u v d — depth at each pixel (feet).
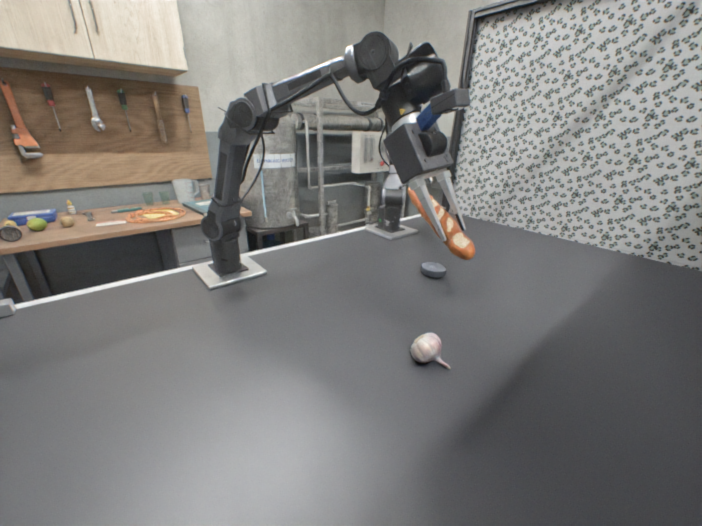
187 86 6.168
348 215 10.184
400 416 1.377
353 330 1.963
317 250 3.257
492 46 3.910
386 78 1.595
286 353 1.748
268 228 6.825
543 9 3.425
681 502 1.076
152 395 1.455
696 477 1.157
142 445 1.226
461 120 4.420
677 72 2.790
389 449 1.233
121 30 4.687
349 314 2.133
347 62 1.632
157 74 5.802
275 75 7.254
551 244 3.600
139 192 6.231
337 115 8.705
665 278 2.794
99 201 5.862
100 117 5.475
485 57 4.004
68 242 4.257
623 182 3.252
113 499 1.047
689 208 2.931
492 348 1.828
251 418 1.351
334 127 8.107
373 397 1.472
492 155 4.231
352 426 1.325
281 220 6.826
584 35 3.214
